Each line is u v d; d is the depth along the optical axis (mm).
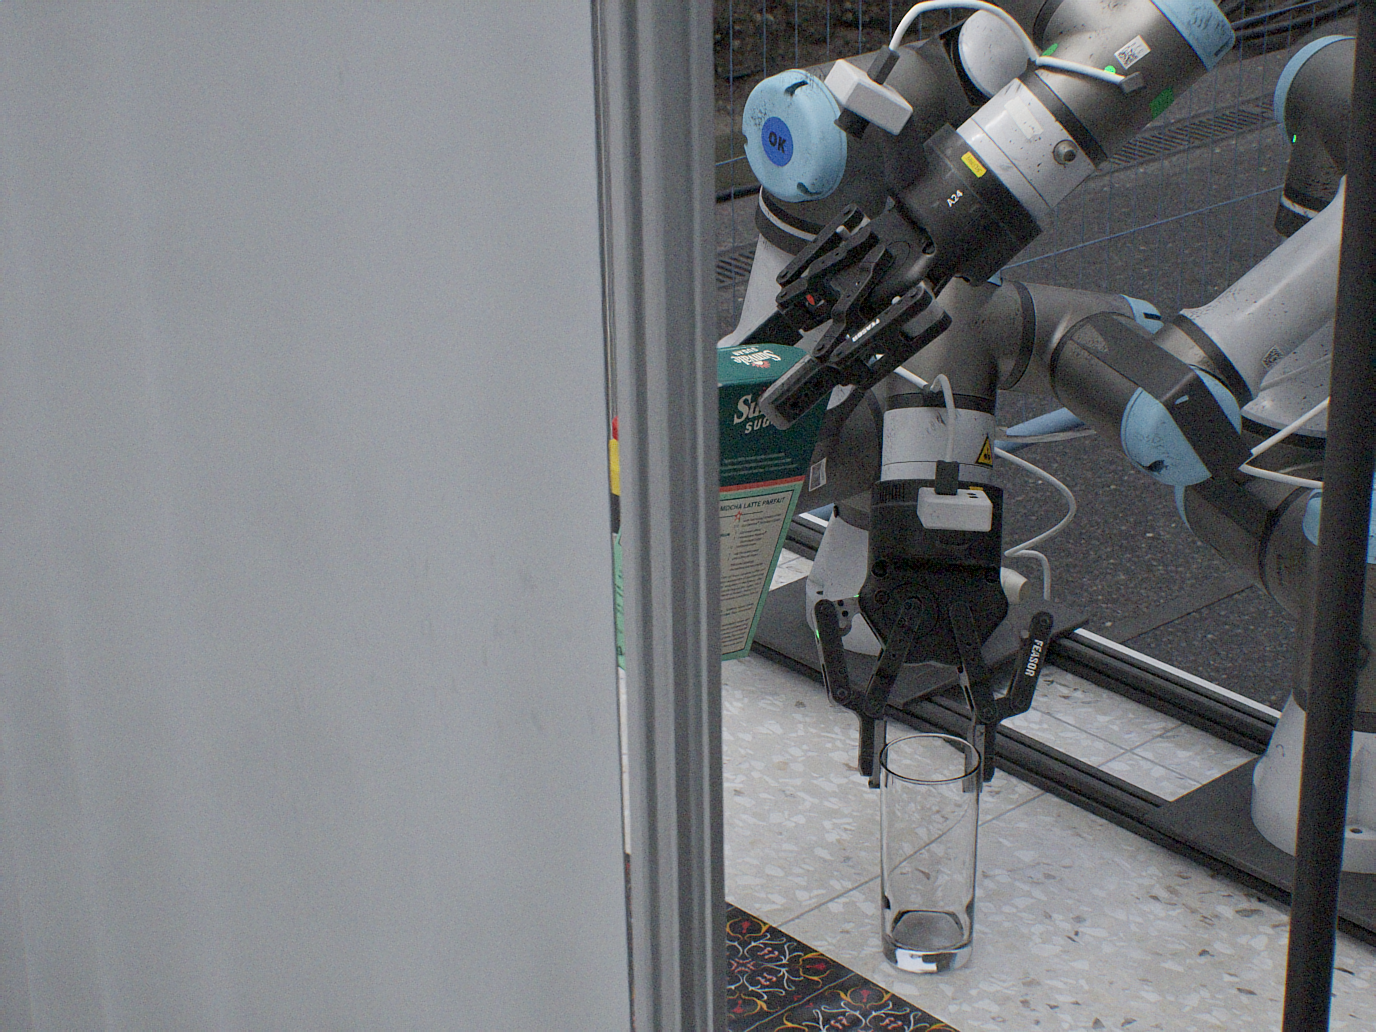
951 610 1652
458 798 866
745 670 2005
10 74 935
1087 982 1649
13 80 934
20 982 1182
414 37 779
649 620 814
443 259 796
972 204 1501
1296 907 1147
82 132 929
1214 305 1623
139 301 934
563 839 840
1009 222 1507
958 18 8549
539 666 820
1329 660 1100
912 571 1661
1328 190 1698
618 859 823
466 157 773
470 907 876
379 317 839
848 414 1863
